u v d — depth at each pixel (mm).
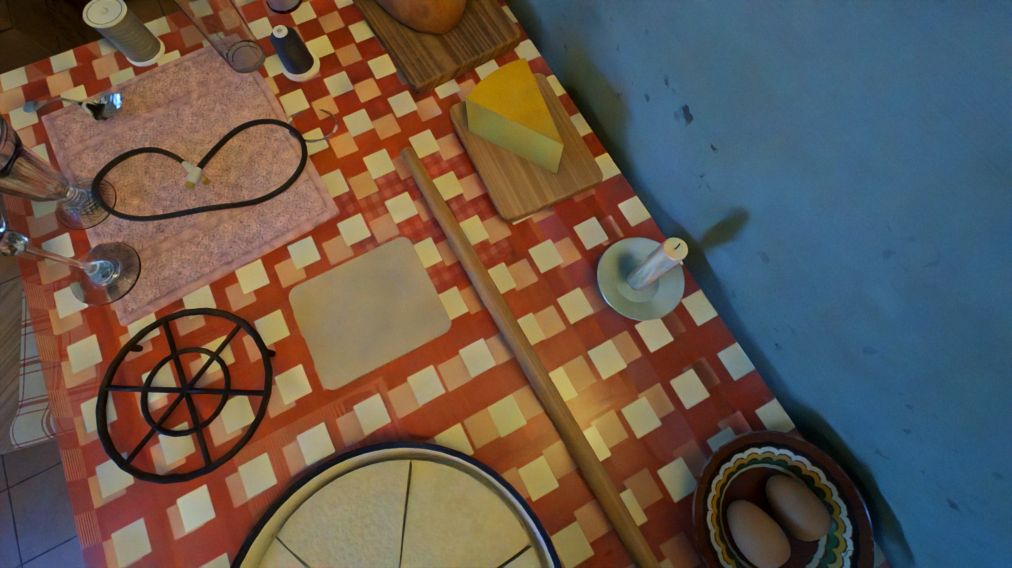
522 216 492
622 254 479
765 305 426
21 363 748
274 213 496
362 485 385
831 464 406
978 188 228
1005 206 222
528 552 373
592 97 542
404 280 474
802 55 279
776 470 419
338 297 468
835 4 249
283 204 500
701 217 453
